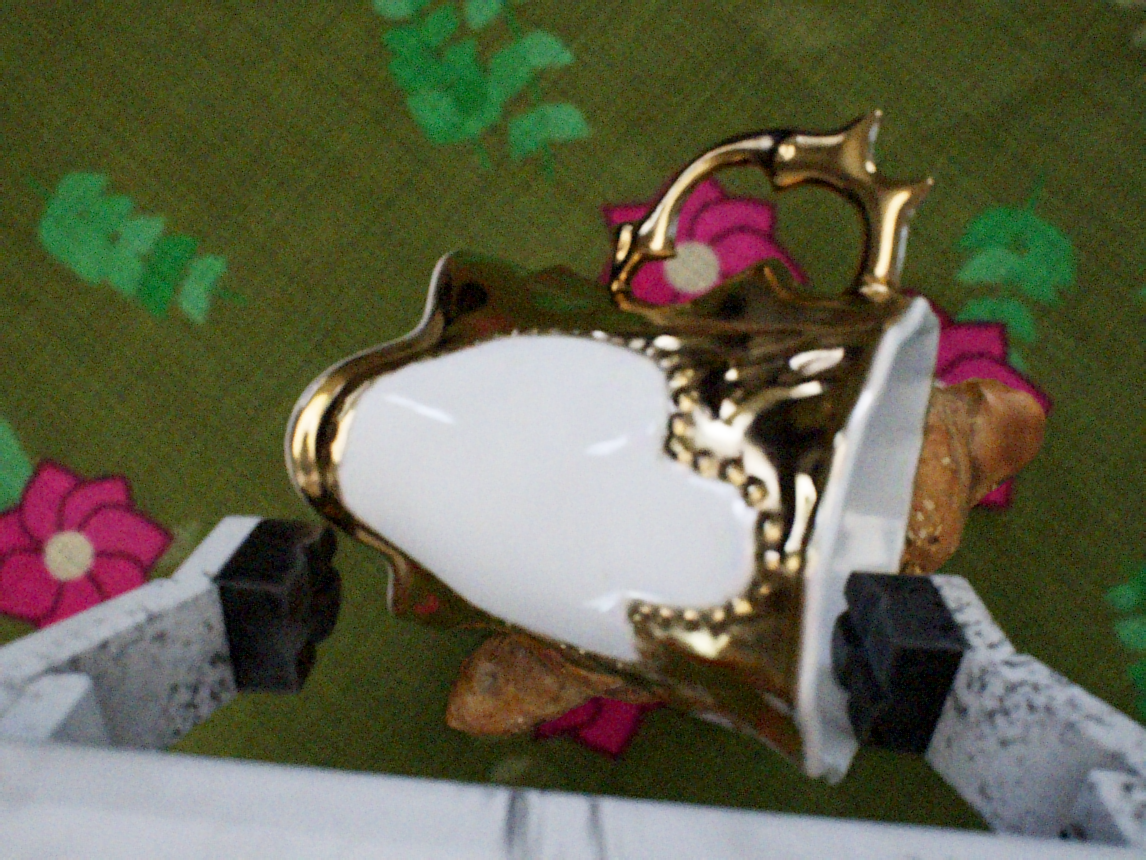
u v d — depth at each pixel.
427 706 0.204
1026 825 0.082
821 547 0.068
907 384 0.108
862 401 0.072
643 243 0.110
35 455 0.212
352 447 0.100
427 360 0.104
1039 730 0.079
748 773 0.200
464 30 0.215
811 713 0.073
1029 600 0.199
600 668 0.098
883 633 0.090
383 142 0.214
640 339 0.091
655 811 0.056
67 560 0.210
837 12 0.211
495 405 0.094
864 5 0.210
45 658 0.075
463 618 0.113
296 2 0.217
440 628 0.123
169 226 0.215
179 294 0.213
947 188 0.206
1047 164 0.206
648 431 0.082
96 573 0.210
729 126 0.210
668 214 0.109
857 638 0.101
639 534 0.081
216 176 0.215
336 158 0.214
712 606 0.077
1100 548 0.199
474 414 0.095
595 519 0.084
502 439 0.092
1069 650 0.198
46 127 0.218
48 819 0.051
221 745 0.206
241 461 0.210
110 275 0.215
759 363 0.082
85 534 0.211
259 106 0.216
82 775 0.055
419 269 0.211
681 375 0.084
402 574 0.116
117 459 0.211
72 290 0.215
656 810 0.056
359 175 0.213
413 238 0.212
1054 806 0.078
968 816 0.197
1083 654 0.198
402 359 0.106
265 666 0.095
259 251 0.213
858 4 0.210
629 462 0.082
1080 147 0.206
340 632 0.206
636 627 0.085
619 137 0.211
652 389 0.085
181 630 0.087
